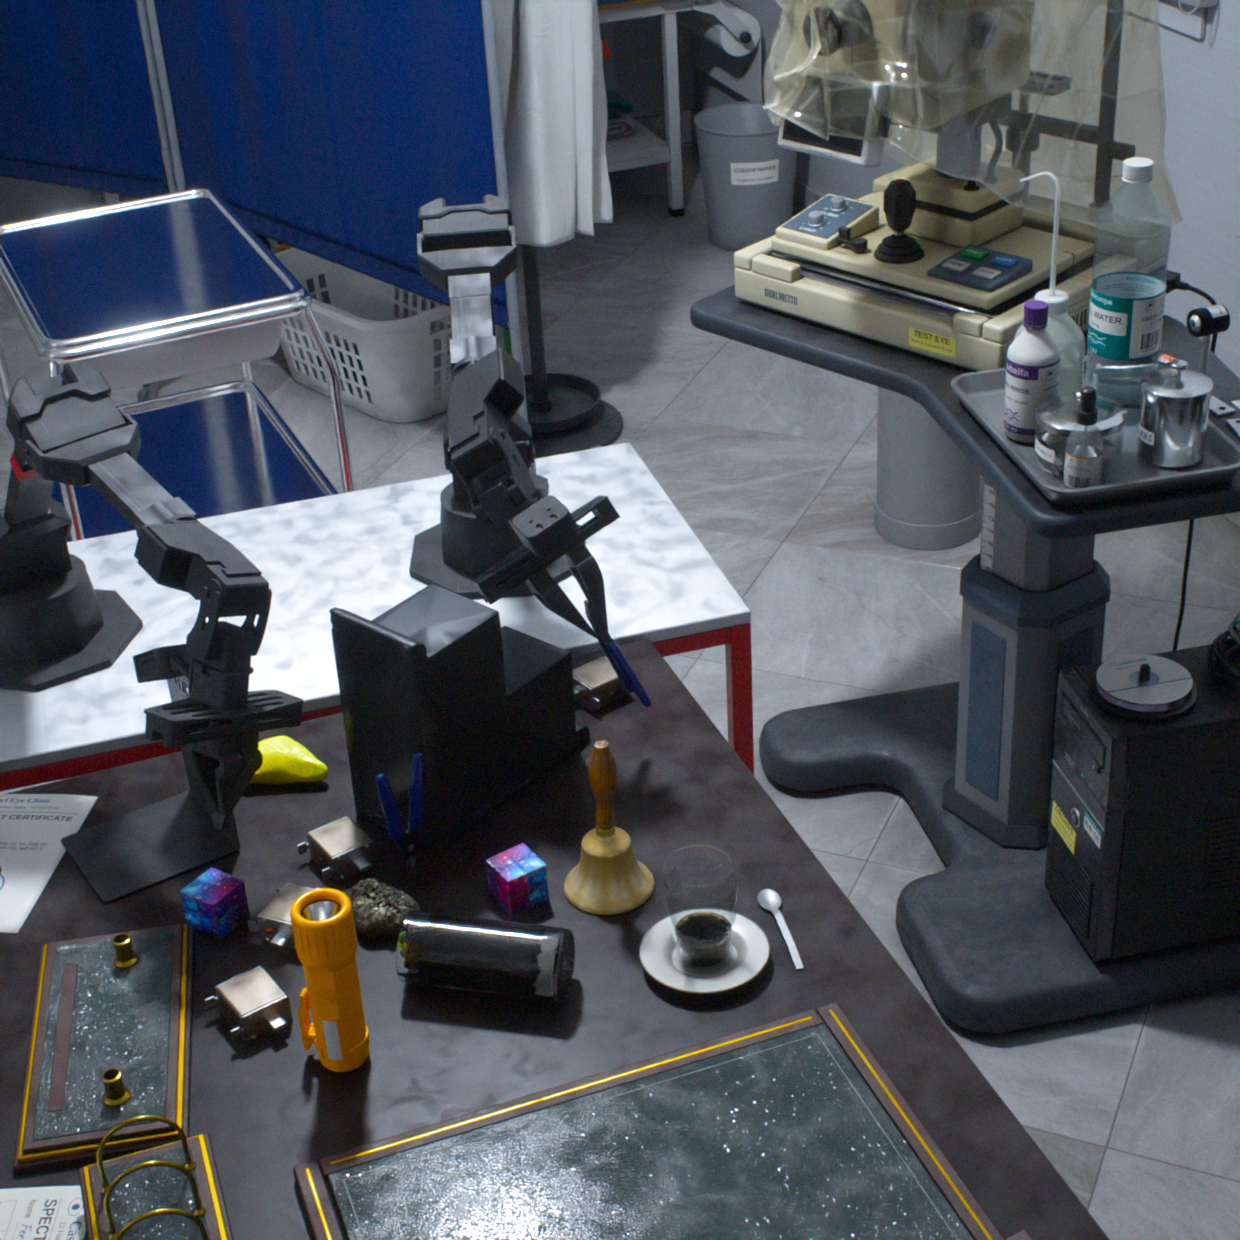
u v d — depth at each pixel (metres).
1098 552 3.817
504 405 1.935
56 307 3.100
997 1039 2.696
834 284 2.759
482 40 3.541
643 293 5.077
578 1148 1.534
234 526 2.474
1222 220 3.722
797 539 3.924
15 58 4.586
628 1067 1.610
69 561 2.223
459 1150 1.539
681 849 1.874
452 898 1.829
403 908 1.778
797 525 3.974
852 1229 1.451
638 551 2.363
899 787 3.160
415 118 3.786
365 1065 1.647
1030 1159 1.520
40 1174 1.562
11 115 4.691
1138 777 2.541
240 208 4.369
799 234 2.787
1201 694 2.577
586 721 2.068
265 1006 1.674
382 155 3.894
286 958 1.769
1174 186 3.841
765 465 4.208
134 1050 1.652
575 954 1.753
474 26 3.539
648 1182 1.500
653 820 1.915
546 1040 1.661
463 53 3.585
